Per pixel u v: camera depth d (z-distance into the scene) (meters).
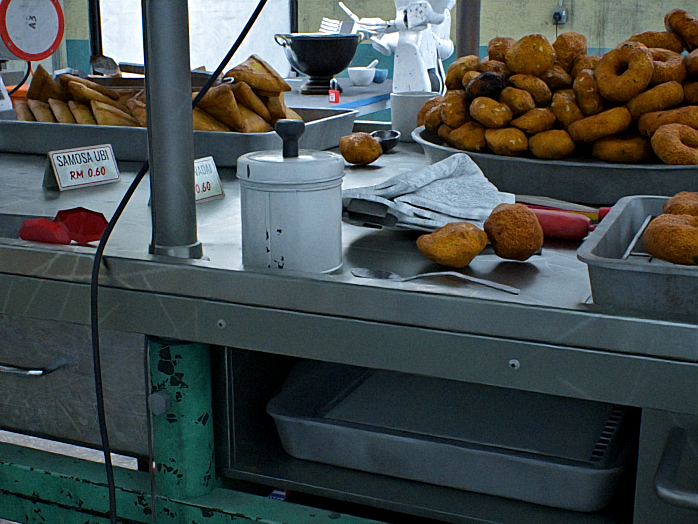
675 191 0.976
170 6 0.725
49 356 0.884
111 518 0.756
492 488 0.790
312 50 4.168
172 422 0.795
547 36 6.703
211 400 0.814
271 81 1.352
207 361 0.799
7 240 0.792
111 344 0.853
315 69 4.228
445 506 0.783
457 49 1.414
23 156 1.325
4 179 1.156
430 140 1.240
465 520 0.768
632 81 1.084
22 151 1.343
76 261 0.756
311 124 1.290
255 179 0.721
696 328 0.586
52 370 0.861
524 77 1.161
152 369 0.796
